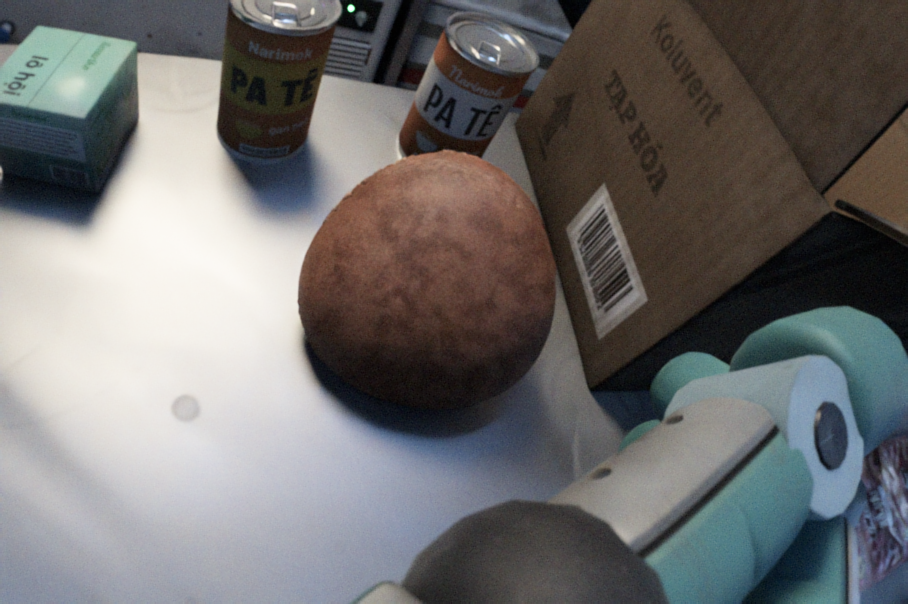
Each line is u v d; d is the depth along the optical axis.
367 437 0.237
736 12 0.197
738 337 0.255
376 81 1.385
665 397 0.124
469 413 0.262
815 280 0.210
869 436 0.060
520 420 0.270
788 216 0.182
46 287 0.210
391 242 0.209
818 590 0.058
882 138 0.356
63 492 0.177
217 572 0.187
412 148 0.319
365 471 0.229
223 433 0.214
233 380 0.226
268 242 0.266
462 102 0.281
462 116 0.288
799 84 0.171
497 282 0.214
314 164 0.301
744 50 0.196
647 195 0.255
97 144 0.222
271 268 0.259
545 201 0.344
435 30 1.232
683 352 0.261
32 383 0.190
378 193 0.217
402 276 0.208
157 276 0.234
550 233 0.338
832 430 0.057
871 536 0.316
